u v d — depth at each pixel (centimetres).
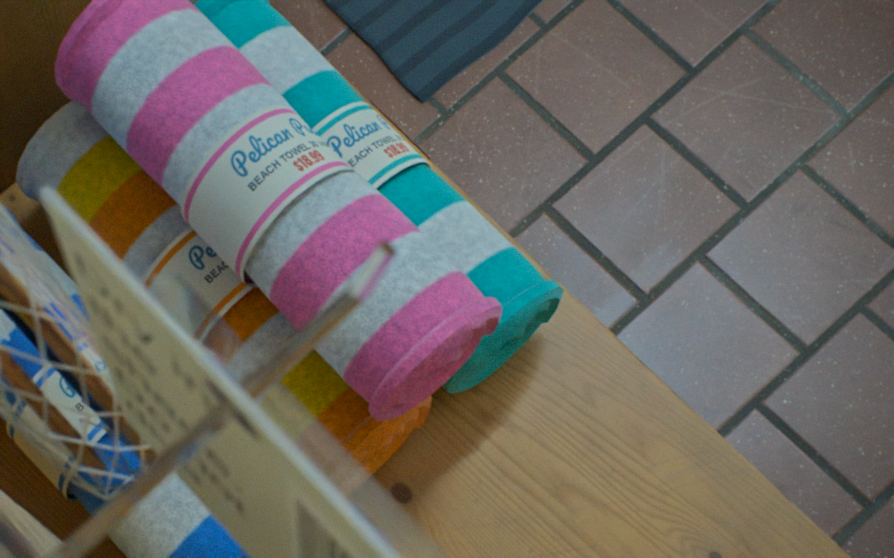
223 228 114.1
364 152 122.7
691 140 235.3
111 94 117.4
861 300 226.4
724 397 223.1
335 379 118.0
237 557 113.9
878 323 225.2
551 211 233.4
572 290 229.3
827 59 237.8
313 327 41.3
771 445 220.6
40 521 127.1
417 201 122.2
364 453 117.2
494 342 119.2
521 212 233.4
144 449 71.2
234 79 116.2
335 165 113.8
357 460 117.4
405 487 126.1
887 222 229.5
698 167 234.1
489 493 125.5
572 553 123.7
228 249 114.8
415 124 238.8
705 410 222.7
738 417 222.3
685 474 125.1
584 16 242.5
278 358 41.2
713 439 125.8
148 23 117.3
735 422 222.1
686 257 229.8
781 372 223.9
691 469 125.2
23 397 66.0
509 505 125.1
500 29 241.6
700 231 230.8
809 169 232.9
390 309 109.2
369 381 110.5
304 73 126.4
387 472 126.5
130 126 117.3
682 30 240.8
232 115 114.7
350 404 117.2
